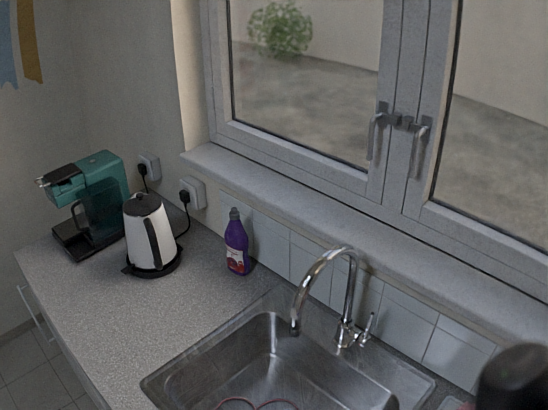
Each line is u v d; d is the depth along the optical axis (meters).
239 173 1.234
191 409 1.067
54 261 1.315
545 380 0.282
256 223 1.236
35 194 1.935
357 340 0.988
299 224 1.056
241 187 1.174
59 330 1.070
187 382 1.024
